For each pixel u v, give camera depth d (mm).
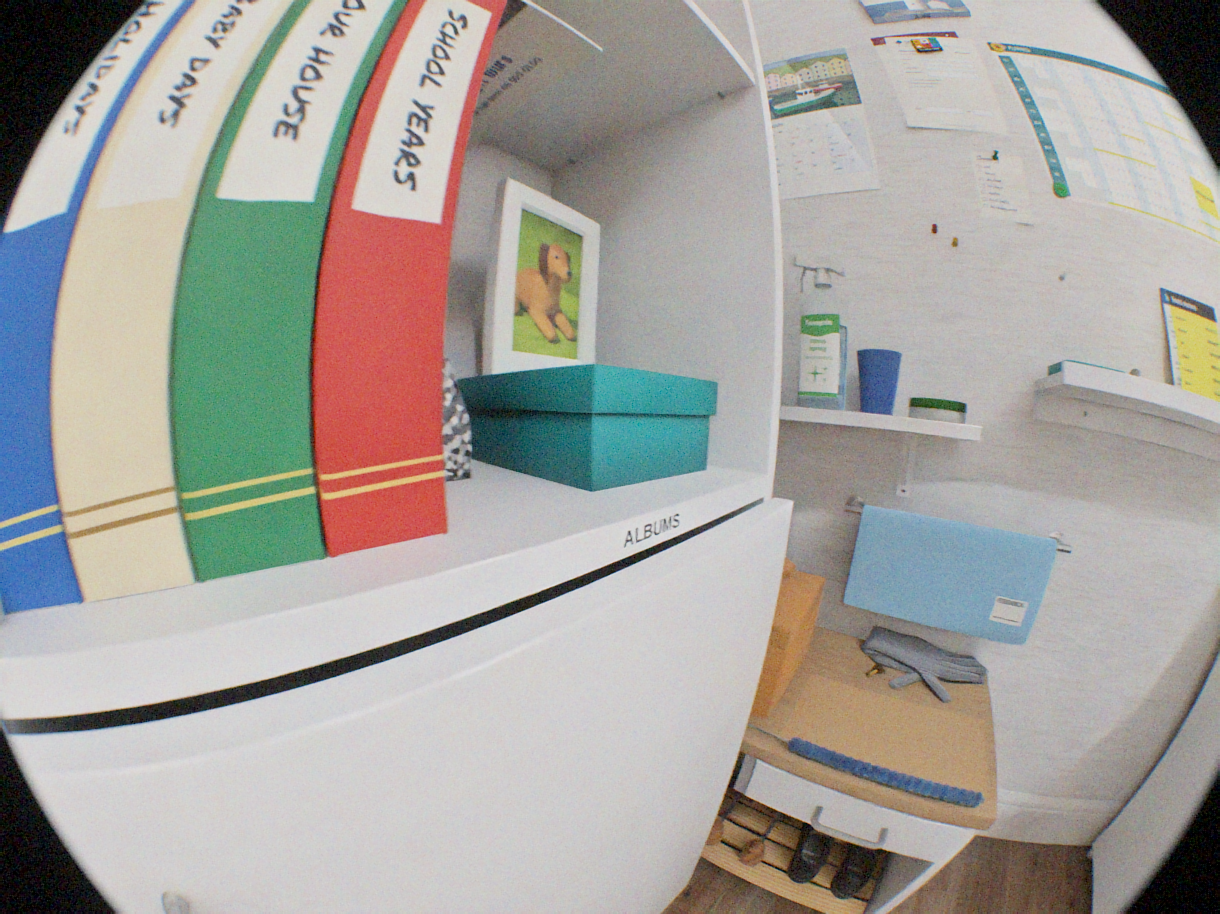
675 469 267
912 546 498
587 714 132
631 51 202
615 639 138
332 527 100
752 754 394
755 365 287
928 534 479
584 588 144
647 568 164
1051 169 241
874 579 542
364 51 62
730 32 222
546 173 408
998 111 265
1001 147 296
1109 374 215
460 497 188
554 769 122
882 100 415
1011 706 395
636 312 357
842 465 626
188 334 57
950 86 307
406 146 91
